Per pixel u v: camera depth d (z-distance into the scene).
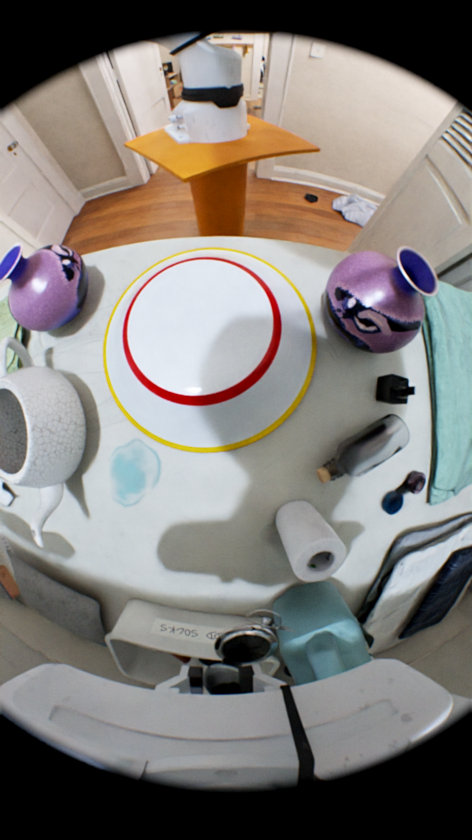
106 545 0.207
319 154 0.765
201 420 0.174
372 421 0.208
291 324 0.173
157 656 0.194
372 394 0.207
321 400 0.206
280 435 0.207
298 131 0.597
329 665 0.088
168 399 0.160
